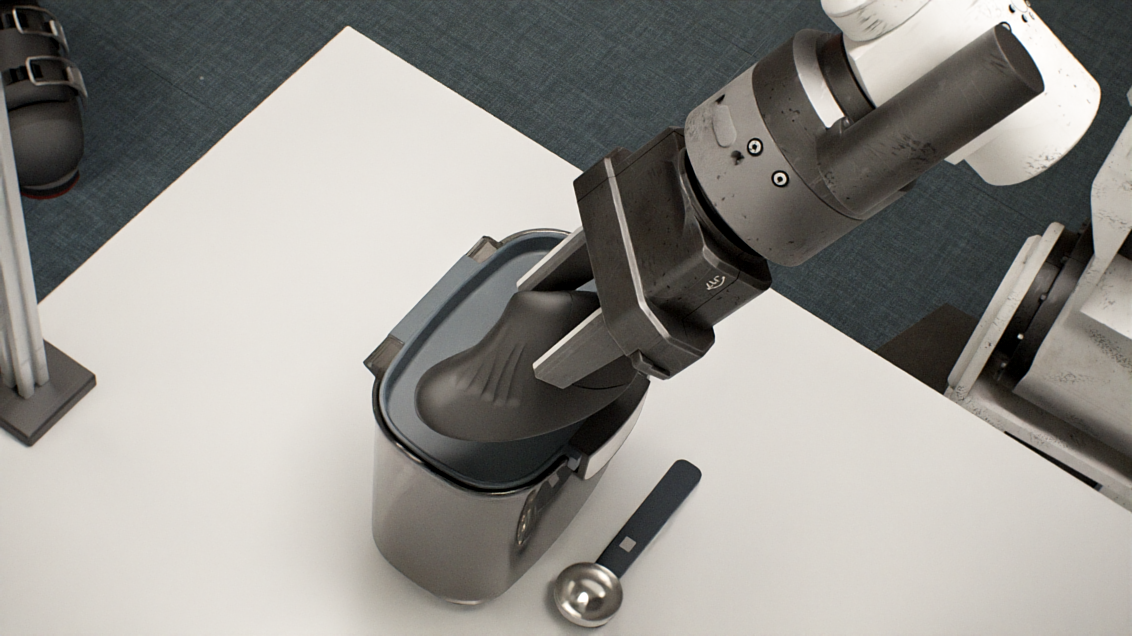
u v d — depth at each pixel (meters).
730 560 1.211
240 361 1.241
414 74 1.395
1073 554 1.250
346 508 1.193
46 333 1.232
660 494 1.218
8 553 1.145
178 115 2.251
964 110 0.797
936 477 1.267
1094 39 2.536
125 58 2.287
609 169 0.945
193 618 1.139
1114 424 1.417
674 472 1.231
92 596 1.138
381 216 1.320
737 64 2.421
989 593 1.225
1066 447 1.480
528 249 1.130
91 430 1.198
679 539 1.215
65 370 1.205
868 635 1.196
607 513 1.217
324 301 1.275
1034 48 0.834
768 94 0.860
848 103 0.849
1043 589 1.232
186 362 1.235
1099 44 2.532
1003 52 0.785
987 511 1.258
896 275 2.271
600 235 0.933
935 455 1.277
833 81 0.853
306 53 2.331
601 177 0.945
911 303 2.252
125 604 1.138
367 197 1.328
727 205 0.873
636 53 2.407
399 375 1.072
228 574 1.158
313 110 1.363
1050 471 1.283
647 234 0.914
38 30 2.140
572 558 1.196
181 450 1.199
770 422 1.273
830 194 0.860
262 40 2.333
